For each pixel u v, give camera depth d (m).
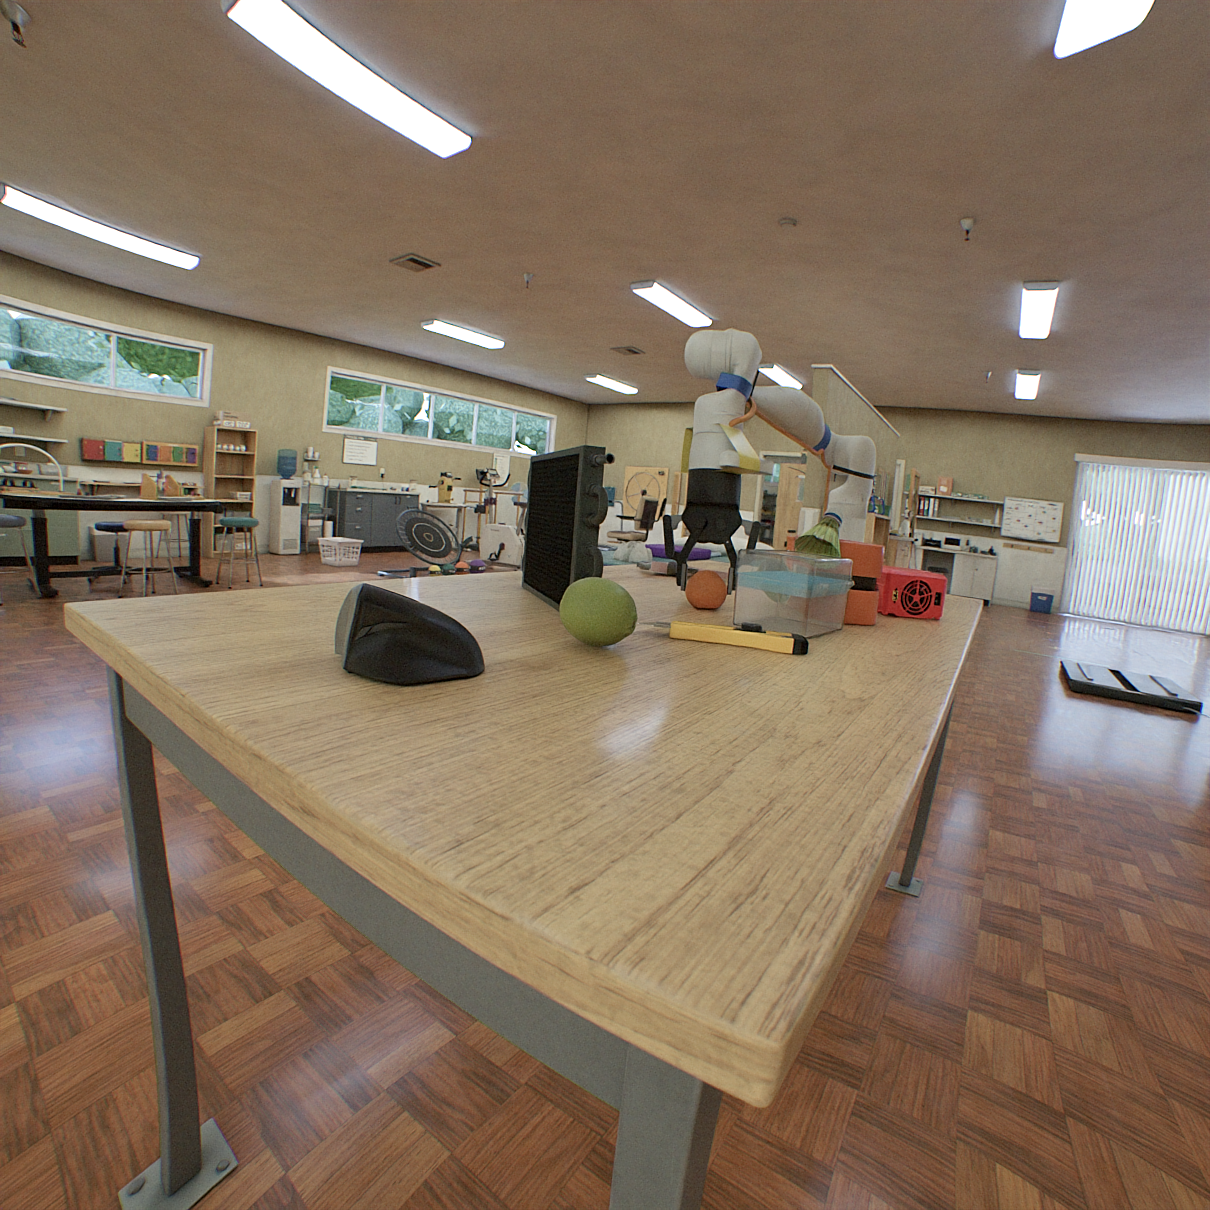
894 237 3.887
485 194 3.848
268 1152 0.694
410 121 2.865
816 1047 0.954
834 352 7.124
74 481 5.258
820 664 0.577
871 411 6.312
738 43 2.271
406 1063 0.855
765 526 15.903
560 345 8.152
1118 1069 0.908
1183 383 5.808
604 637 0.554
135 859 0.571
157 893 0.589
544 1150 0.739
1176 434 7.479
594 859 0.223
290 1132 0.720
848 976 1.143
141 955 0.976
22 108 3.062
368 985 1.012
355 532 8.337
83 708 2.035
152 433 6.208
